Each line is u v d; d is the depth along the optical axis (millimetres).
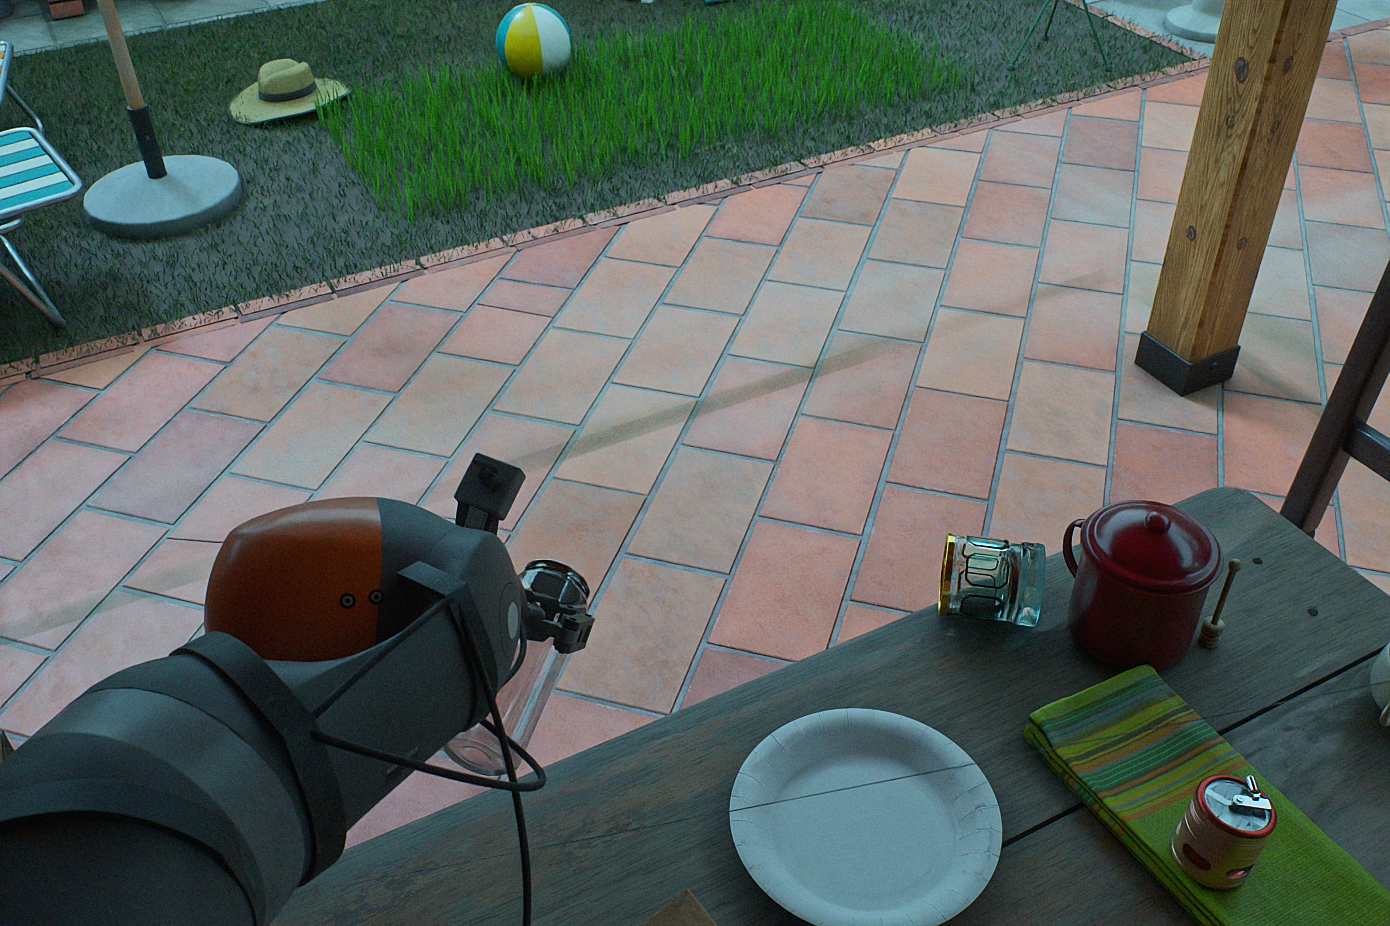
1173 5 4890
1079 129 4025
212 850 512
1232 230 2646
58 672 2297
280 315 3240
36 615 2411
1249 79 2469
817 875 1054
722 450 2774
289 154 3974
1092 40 4619
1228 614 1280
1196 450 2748
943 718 1182
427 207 3681
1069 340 3089
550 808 1111
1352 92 4226
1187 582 1146
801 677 1225
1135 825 1065
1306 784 1118
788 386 2956
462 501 854
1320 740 1155
